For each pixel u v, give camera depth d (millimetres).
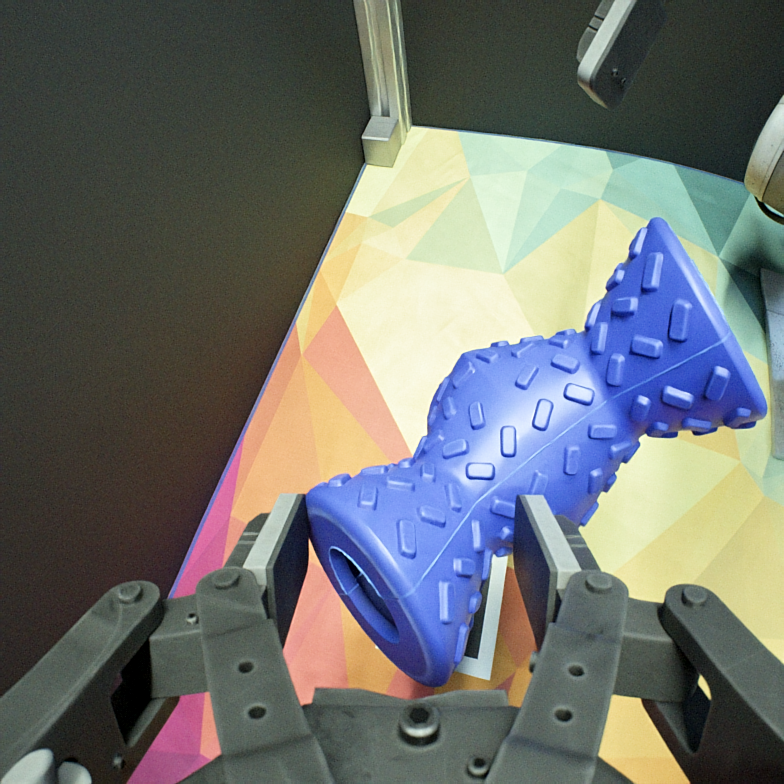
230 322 432
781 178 340
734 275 500
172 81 312
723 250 516
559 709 68
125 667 97
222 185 388
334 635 388
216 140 370
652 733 325
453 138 648
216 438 444
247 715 68
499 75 582
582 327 491
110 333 310
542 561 117
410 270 552
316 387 495
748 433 420
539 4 499
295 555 134
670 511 400
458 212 584
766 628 343
